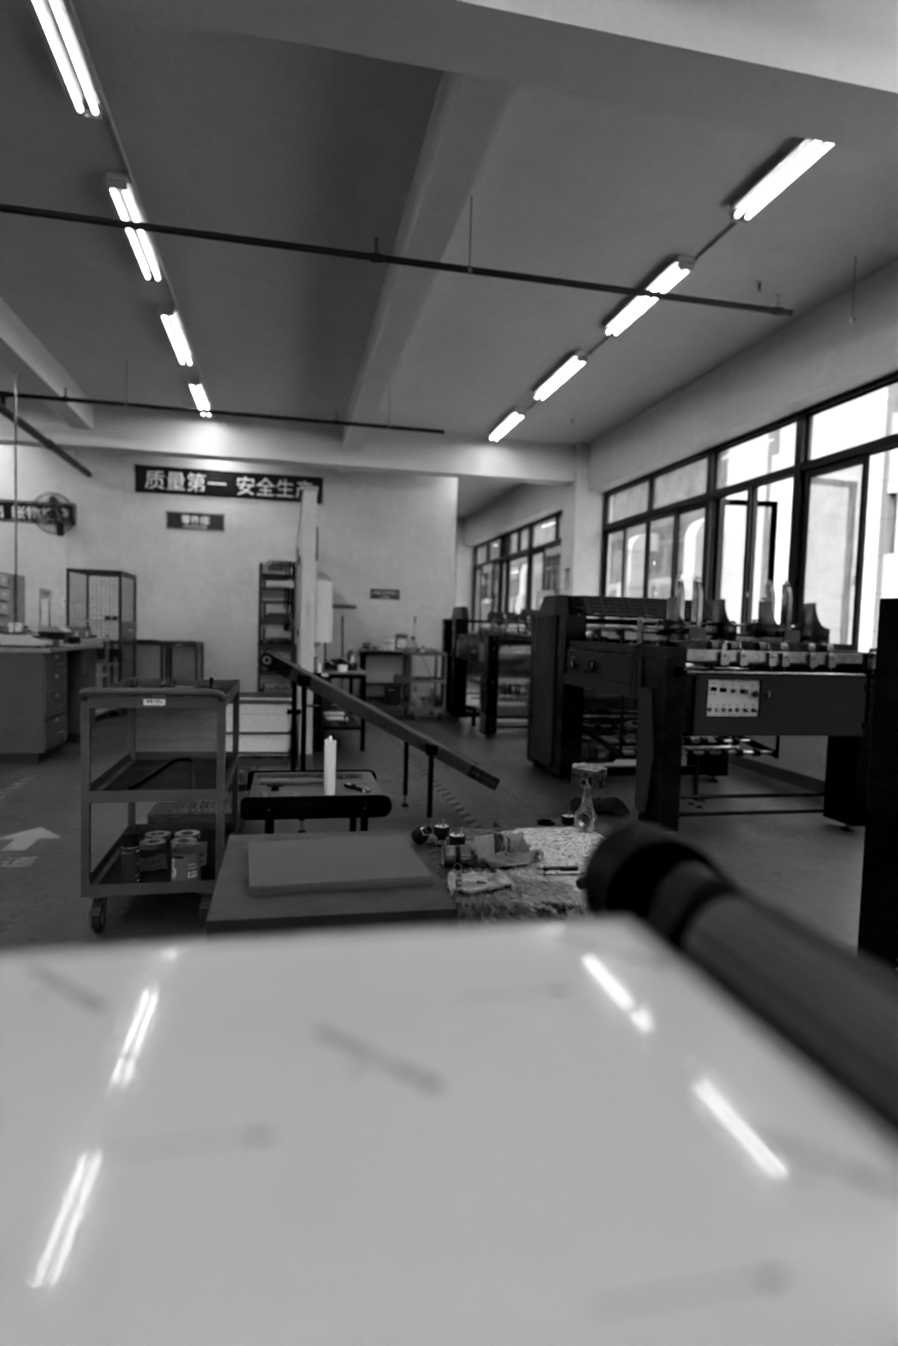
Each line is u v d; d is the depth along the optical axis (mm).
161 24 3199
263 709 6253
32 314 6316
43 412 8769
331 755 3064
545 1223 240
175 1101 296
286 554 10872
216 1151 269
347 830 4206
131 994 380
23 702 5811
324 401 8529
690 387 7543
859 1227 242
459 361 7124
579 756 5652
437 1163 266
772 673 4219
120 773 3239
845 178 4123
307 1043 340
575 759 5647
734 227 4612
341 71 3439
